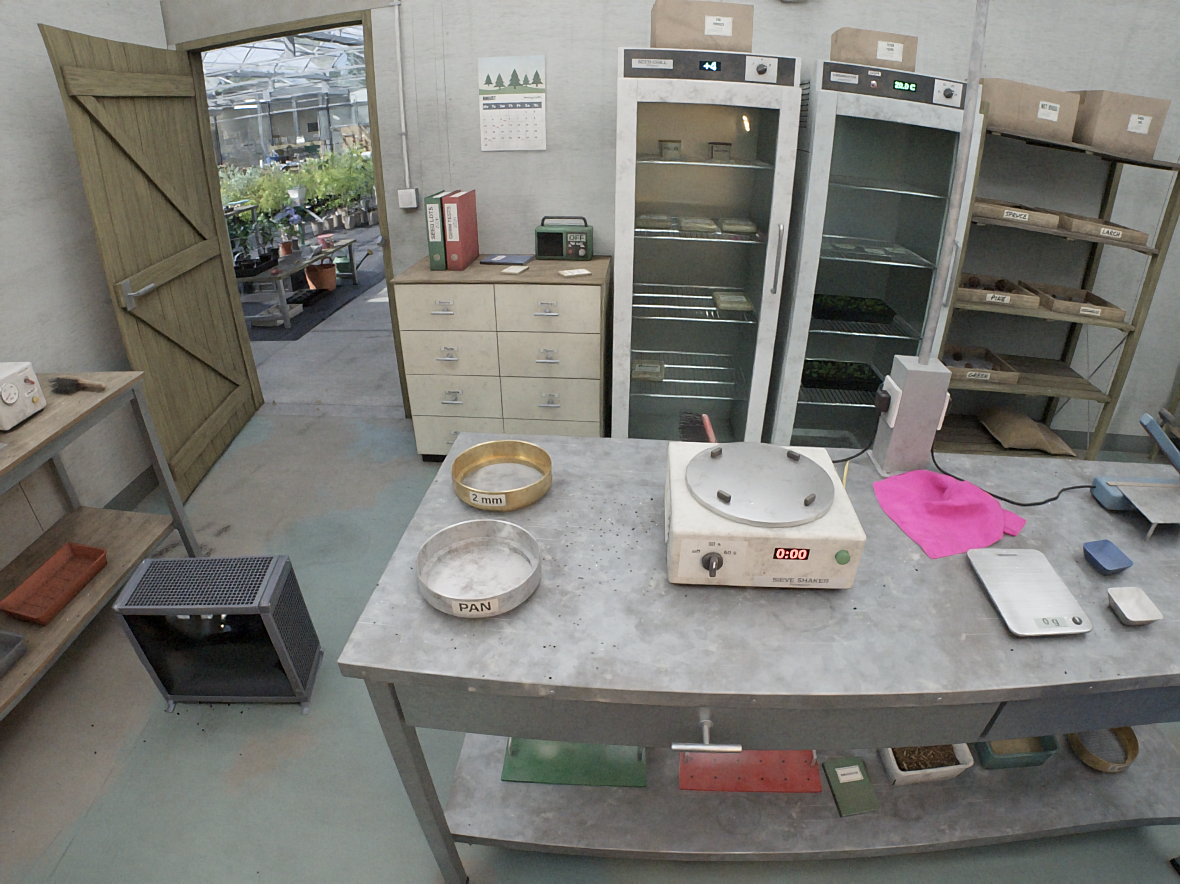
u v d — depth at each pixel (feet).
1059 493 3.941
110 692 5.571
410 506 8.837
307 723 5.565
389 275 9.894
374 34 7.954
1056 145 7.086
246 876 4.137
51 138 6.283
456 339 8.655
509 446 4.258
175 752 5.072
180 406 8.673
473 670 2.721
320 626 6.721
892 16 7.319
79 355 7.294
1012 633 2.840
